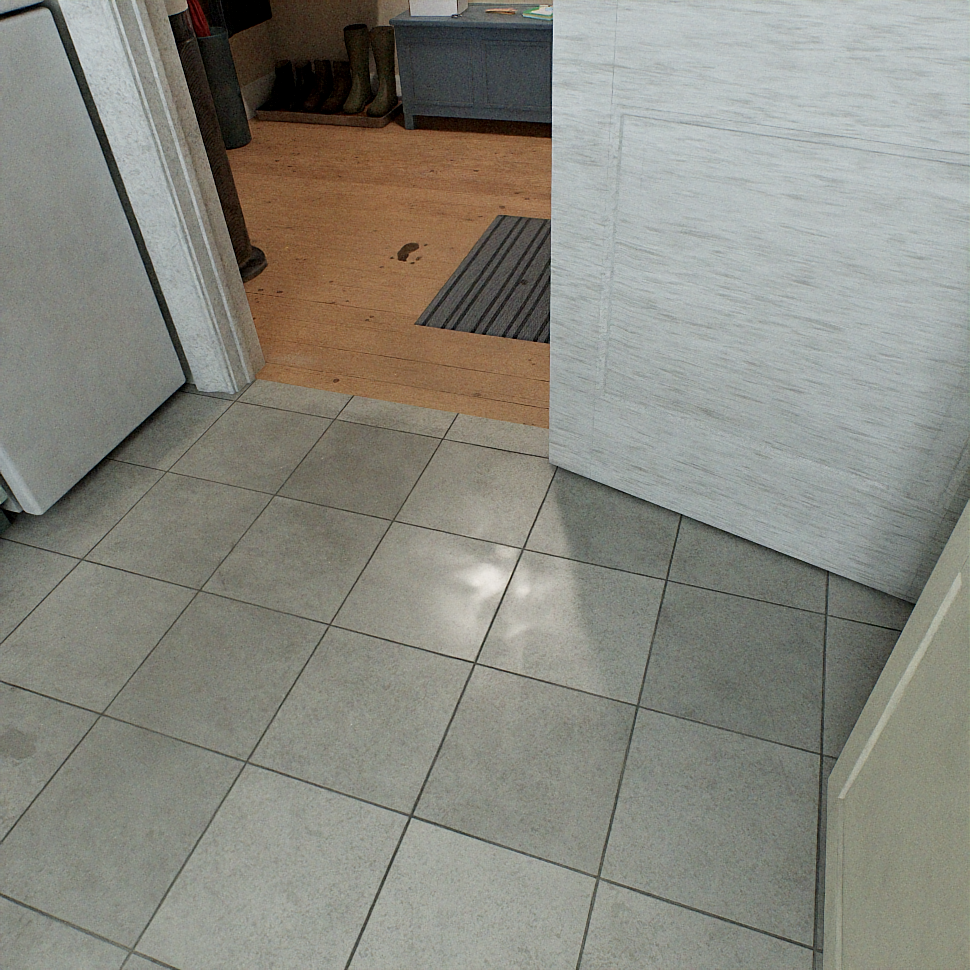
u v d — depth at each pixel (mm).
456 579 1582
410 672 1421
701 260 1315
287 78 3934
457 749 1303
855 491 1402
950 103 992
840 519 1455
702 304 1363
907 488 1352
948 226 1077
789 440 1427
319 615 1530
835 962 912
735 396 1434
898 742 862
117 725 1368
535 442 1898
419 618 1513
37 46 1499
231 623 1525
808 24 1029
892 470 1343
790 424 1403
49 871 1185
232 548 1678
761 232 1230
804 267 1224
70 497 1828
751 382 1398
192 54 2208
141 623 1536
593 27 1188
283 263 2692
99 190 1702
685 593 1527
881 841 853
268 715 1369
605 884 1133
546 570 1589
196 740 1339
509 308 2381
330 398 2077
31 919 1135
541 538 1657
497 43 3297
